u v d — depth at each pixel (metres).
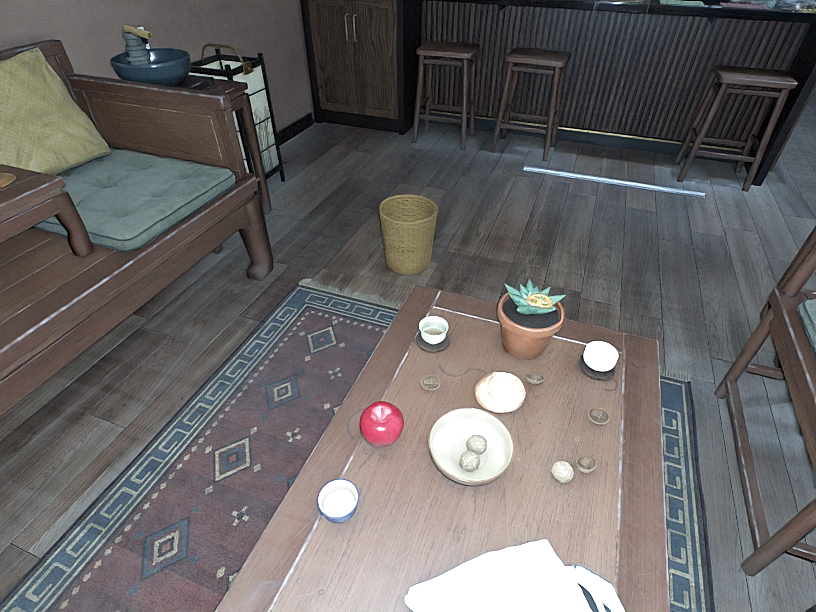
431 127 3.354
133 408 1.442
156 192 1.532
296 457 1.309
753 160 2.508
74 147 1.588
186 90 1.559
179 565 1.091
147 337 1.683
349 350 1.631
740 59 2.583
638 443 0.860
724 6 2.244
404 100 3.098
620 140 3.043
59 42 1.640
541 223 2.319
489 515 0.756
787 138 2.468
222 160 1.685
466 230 2.264
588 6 2.396
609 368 0.961
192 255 1.529
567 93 3.007
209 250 1.598
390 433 0.799
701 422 1.414
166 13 2.082
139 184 1.553
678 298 1.871
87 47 1.799
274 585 0.676
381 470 0.816
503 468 0.790
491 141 3.153
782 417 1.429
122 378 1.535
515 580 0.662
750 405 1.464
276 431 1.374
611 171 2.794
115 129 1.776
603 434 0.875
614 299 1.864
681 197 2.541
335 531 0.735
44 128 1.509
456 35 3.018
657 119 2.902
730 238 2.220
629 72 2.805
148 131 1.722
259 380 1.524
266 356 1.606
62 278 1.240
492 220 2.339
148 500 1.211
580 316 1.783
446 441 0.846
